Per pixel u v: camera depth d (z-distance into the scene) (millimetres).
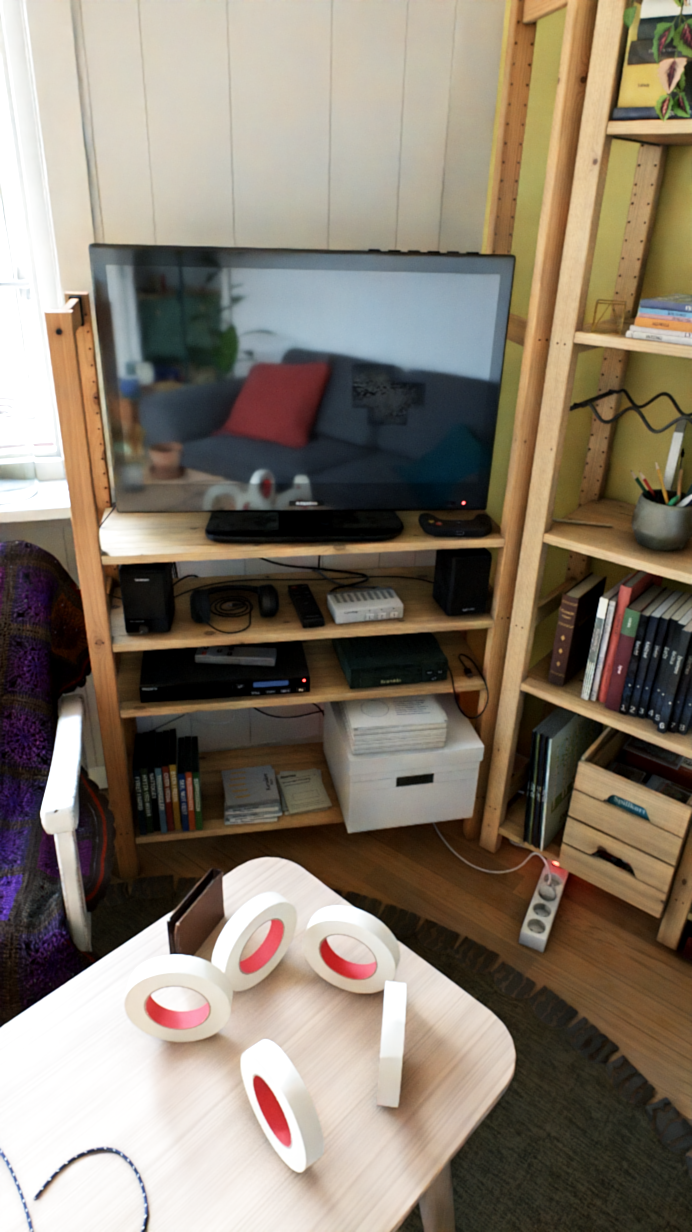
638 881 1717
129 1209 835
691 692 1564
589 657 1671
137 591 1587
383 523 1664
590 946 1754
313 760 2112
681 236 1548
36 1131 900
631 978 1685
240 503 1612
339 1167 877
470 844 2019
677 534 1495
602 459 1747
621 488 1796
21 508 1671
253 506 1618
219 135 1562
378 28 1557
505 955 1726
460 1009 1052
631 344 1370
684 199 1523
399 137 1655
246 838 2014
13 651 1568
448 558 1701
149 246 1383
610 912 1840
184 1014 1005
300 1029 1020
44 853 1411
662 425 1693
